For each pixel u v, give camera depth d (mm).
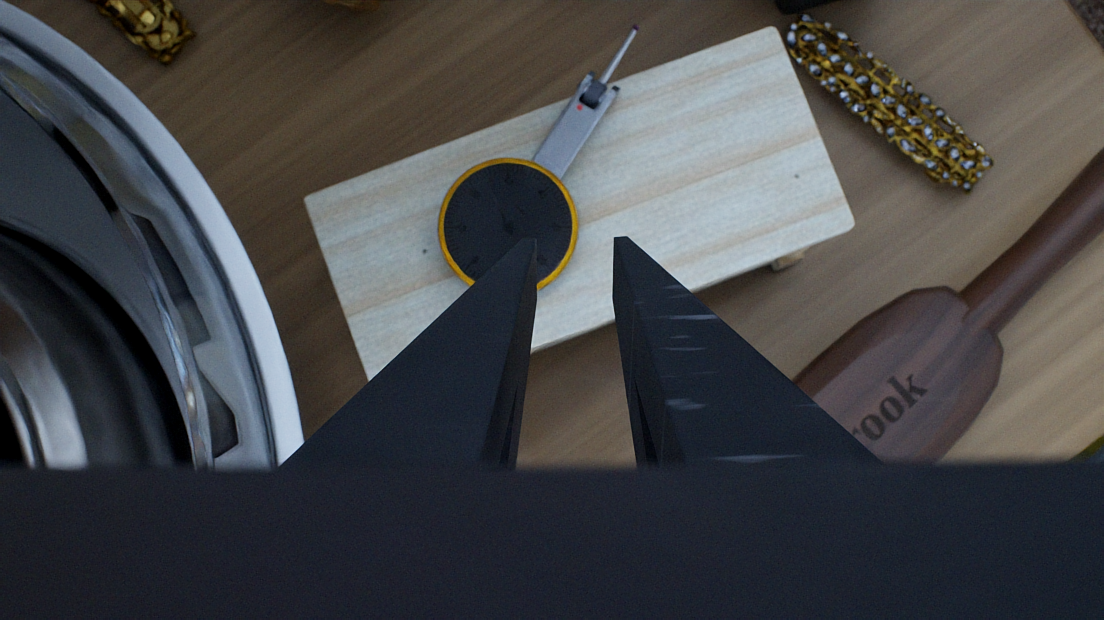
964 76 585
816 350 575
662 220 489
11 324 391
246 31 580
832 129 582
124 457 413
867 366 531
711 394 155
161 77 578
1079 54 587
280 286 572
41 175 465
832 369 532
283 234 574
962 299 538
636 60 582
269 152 576
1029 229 544
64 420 389
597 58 582
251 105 578
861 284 577
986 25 587
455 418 152
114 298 468
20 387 388
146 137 363
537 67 581
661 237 489
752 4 585
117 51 578
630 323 177
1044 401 575
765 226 490
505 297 173
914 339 532
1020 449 573
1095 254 580
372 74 579
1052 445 574
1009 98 584
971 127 583
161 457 436
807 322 575
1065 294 579
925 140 572
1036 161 583
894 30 585
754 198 491
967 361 533
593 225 489
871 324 534
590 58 582
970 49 586
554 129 479
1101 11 1433
